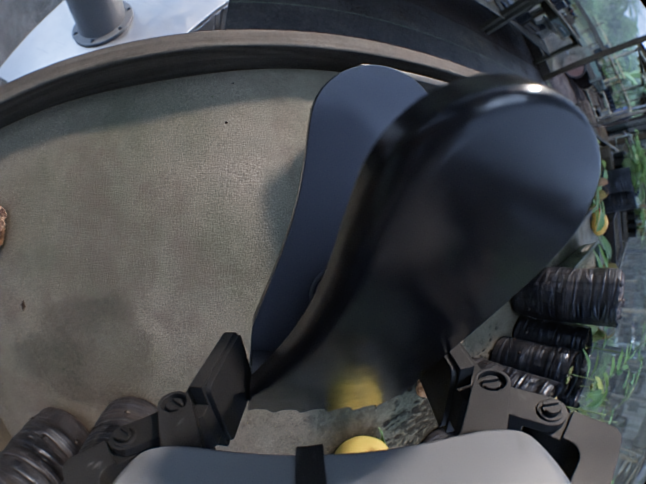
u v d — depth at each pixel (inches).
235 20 39.28
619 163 24.67
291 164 9.62
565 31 56.72
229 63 8.43
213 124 8.69
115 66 6.28
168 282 8.04
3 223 5.26
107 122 7.33
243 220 8.92
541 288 12.11
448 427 2.95
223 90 8.82
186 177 8.35
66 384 6.40
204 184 8.53
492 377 2.53
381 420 10.70
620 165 24.64
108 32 11.71
